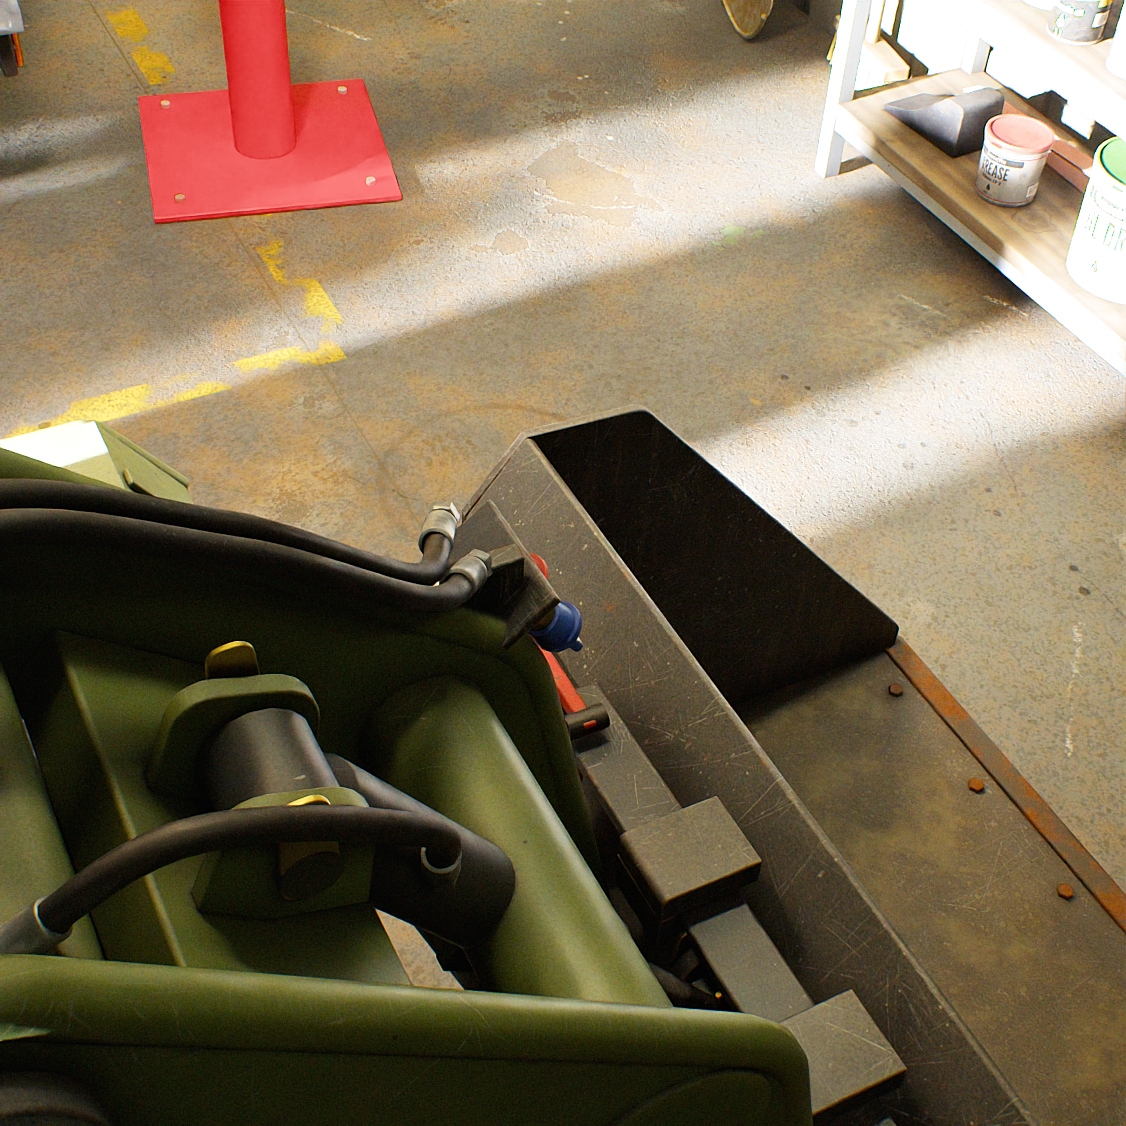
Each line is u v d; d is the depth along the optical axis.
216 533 0.796
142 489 1.406
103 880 0.651
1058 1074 1.731
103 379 2.562
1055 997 1.799
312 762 0.775
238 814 0.668
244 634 0.927
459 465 2.456
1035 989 1.805
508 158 3.106
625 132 3.198
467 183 3.034
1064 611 2.293
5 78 3.232
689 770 1.349
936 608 2.285
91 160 3.028
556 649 1.091
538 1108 0.756
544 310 2.754
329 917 0.814
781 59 3.452
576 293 2.795
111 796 0.780
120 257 2.806
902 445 2.540
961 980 1.808
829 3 3.515
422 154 3.101
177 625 0.898
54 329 2.650
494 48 3.425
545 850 0.944
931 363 2.700
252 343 2.648
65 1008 0.532
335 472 2.430
